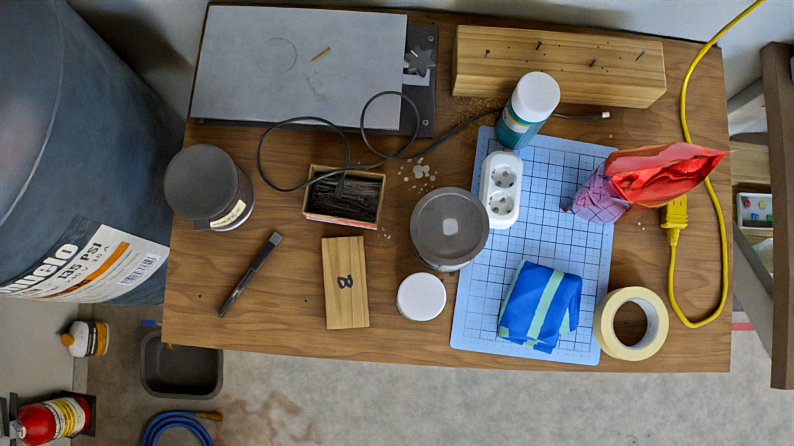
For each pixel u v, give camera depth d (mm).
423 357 931
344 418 1772
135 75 1050
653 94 941
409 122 987
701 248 974
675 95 1019
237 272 944
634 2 946
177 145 1165
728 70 1151
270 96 949
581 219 973
